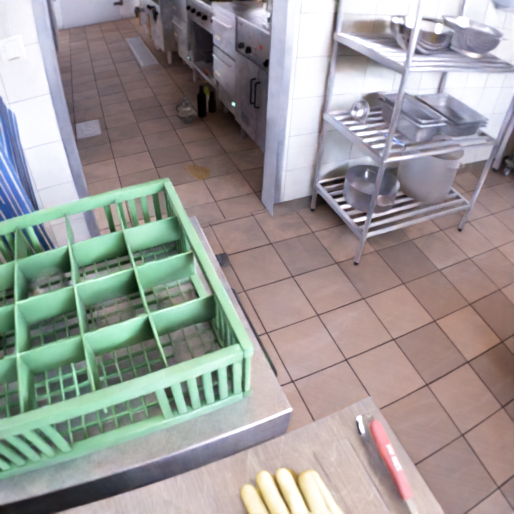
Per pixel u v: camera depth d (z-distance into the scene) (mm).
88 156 2680
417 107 1802
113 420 536
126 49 4581
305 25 1561
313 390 1539
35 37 1161
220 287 547
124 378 585
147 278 602
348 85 1869
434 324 1790
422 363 1639
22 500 440
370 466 509
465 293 1935
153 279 609
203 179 2513
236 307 695
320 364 1623
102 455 498
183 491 475
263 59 2136
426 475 1299
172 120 3097
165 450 513
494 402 1504
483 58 1636
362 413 566
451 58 1498
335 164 2207
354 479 496
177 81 3733
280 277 1952
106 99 3409
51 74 1276
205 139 2887
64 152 1510
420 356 1664
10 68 1190
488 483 1264
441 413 1474
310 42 1628
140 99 3400
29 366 481
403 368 1620
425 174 2003
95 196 680
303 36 1595
